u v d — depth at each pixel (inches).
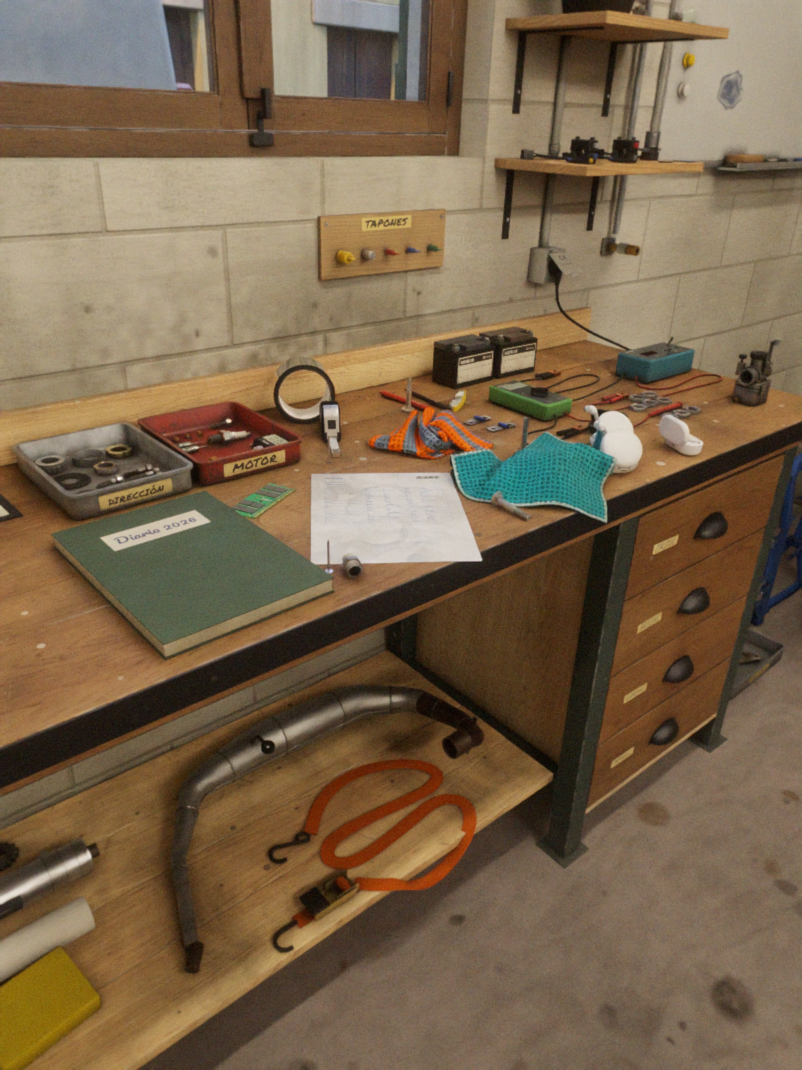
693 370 72.58
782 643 92.56
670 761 77.80
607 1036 54.55
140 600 34.89
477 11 61.90
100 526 40.82
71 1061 44.64
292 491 47.03
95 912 52.69
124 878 55.02
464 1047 53.59
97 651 32.95
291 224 56.33
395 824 59.77
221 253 53.81
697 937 61.30
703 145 82.08
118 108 49.18
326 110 57.91
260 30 52.43
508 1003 56.29
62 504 43.54
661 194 81.61
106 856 56.56
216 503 43.58
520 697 68.68
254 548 39.29
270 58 53.50
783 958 60.06
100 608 35.87
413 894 63.74
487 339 66.46
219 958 50.10
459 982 57.50
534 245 72.59
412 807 61.27
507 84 63.98
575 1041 54.19
